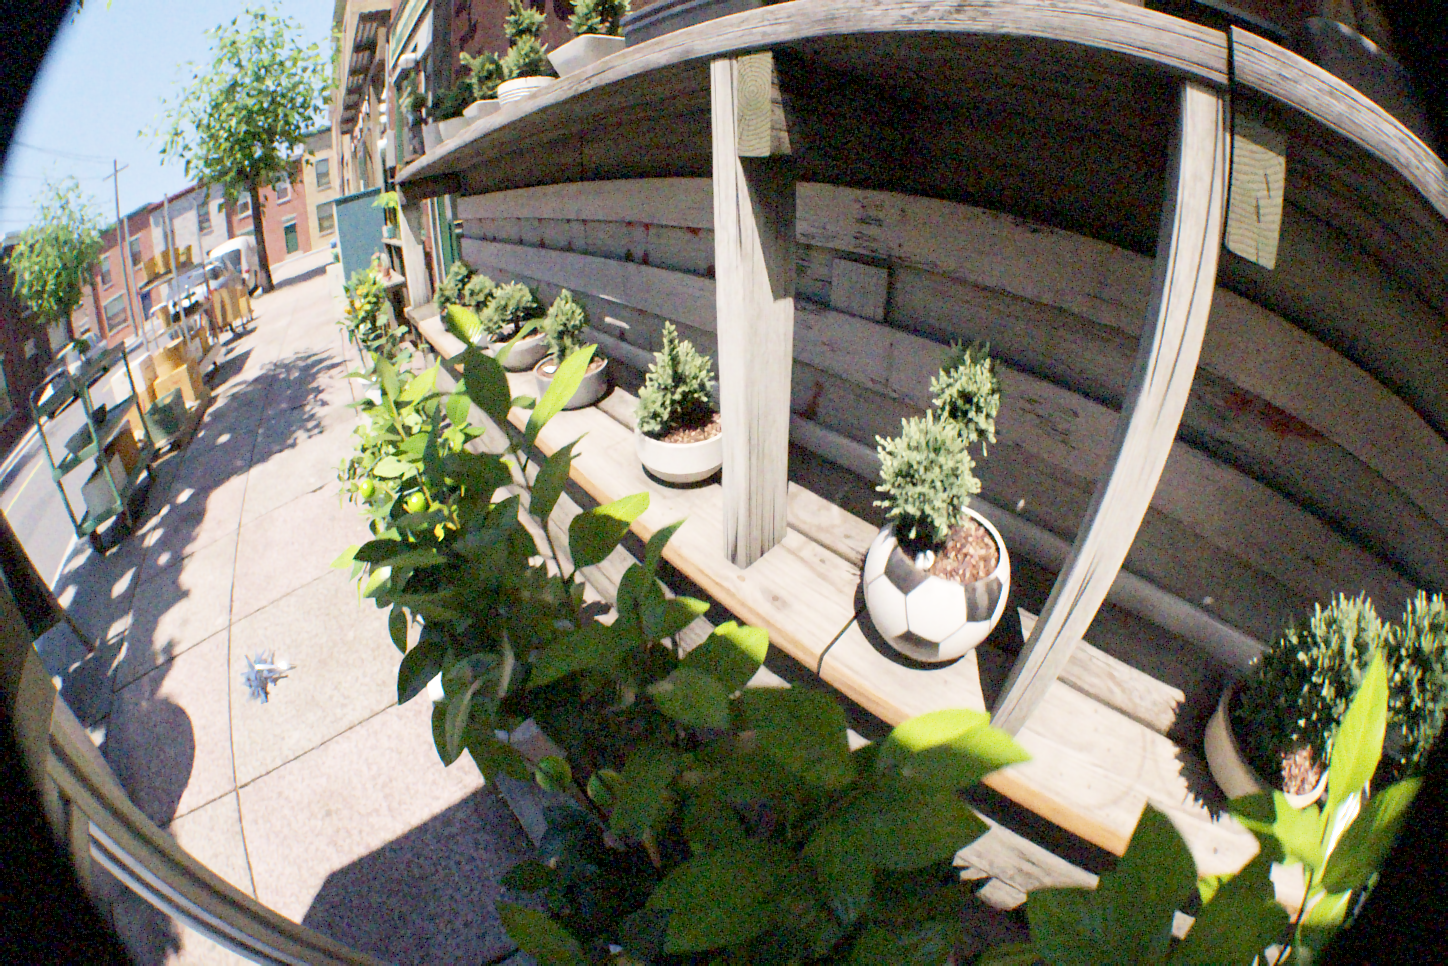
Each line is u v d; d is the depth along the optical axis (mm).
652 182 891
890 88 432
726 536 582
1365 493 176
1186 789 249
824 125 401
